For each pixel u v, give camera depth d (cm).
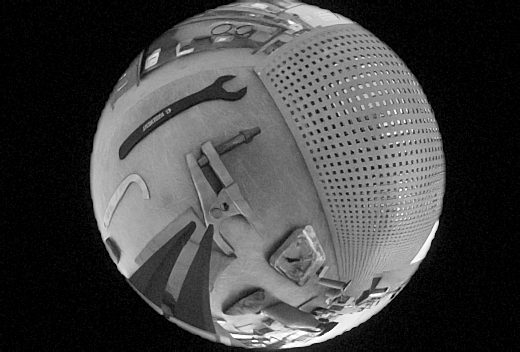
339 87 18.4
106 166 5.7
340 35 6.9
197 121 20.4
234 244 22.4
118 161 9.3
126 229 8.8
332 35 8.4
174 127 17.8
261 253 25.4
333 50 12.5
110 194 6.7
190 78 18.6
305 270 31.4
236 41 105.5
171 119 17.3
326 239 39.9
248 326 16.0
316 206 36.8
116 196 8.1
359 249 33.6
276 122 30.9
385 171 19.4
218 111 22.9
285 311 20.4
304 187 34.2
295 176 32.7
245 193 24.9
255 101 28.0
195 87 19.7
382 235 24.2
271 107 30.5
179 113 18.2
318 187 36.1
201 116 20.9
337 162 30.6
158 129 15.8
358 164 24.4
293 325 11.7
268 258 26.2
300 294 31.8
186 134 19.2
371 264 30.1
